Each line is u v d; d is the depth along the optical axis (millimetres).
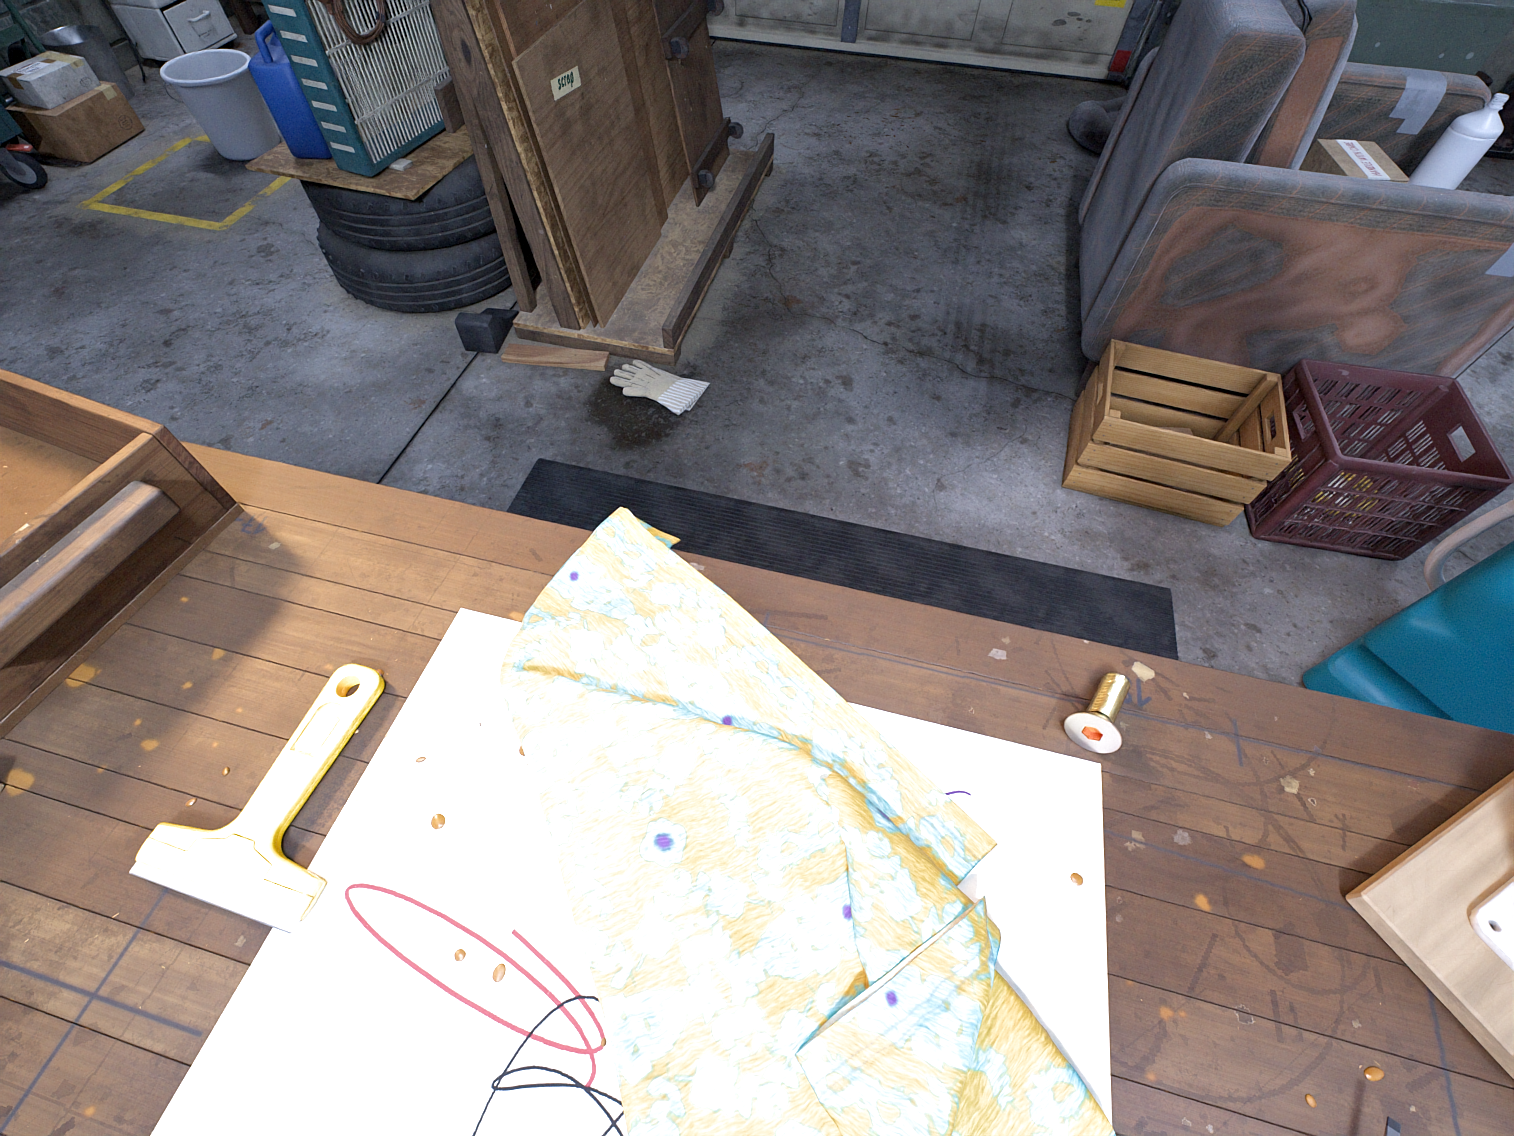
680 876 344
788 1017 313
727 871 351
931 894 335
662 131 2181
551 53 1529
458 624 443
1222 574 1545
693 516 1626
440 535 484
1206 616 1482
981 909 334
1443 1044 320
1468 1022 319
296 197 2443
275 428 1784
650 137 2068
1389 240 1349
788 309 2092
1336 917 350
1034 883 358
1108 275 1680
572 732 385
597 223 1821
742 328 2037
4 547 372
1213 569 1552
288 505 499
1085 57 3018
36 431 506
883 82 3041
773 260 2241
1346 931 346
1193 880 359
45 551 387
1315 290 1457
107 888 353
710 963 322
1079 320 2072
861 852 339
